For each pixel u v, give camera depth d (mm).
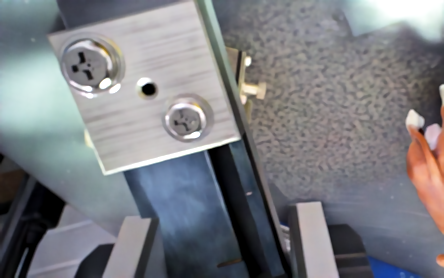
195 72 89
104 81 85
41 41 276
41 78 297
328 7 267
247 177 102
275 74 300
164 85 89
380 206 414
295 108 322
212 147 103
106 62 84
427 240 461
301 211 103
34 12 264
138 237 95
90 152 352
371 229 442
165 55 88
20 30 271
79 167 365
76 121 327
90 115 89
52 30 272
